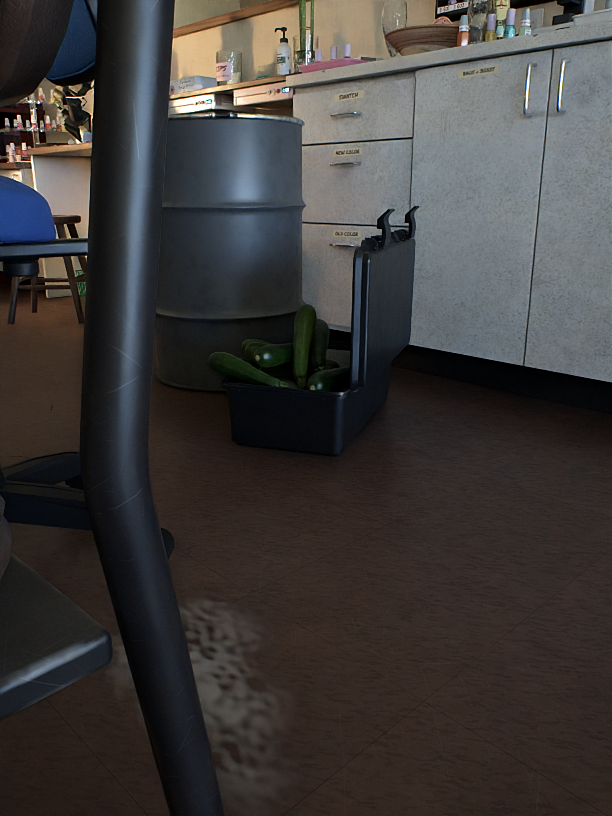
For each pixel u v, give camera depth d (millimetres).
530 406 1842
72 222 2991
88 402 223
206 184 1814
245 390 1501
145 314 220
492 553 1098
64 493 1040
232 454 1516
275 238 1912
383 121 2011
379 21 2440
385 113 2000
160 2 201
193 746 276
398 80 1946
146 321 221
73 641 244
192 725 274
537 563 1068
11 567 292
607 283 1642
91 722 752
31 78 231
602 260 1639
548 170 1687
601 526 1185
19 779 680
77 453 1245
